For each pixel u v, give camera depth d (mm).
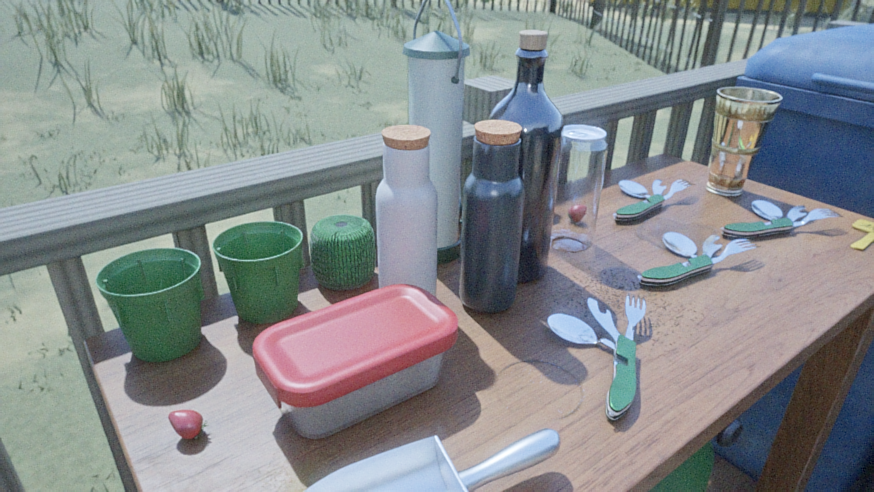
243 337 604
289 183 694
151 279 598
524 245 680
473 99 870
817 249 797
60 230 564
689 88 1142
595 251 780
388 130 563
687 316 652
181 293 539
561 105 989
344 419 491
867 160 1069
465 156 850
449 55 623
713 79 1191
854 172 1092
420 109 659
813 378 949
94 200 617
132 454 468
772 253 785
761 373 569
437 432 495
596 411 520
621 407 502
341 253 653
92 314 639
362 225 675
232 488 442
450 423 504
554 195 672
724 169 936
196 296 567
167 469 456
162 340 553
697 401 533
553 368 570
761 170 1228
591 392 541
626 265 749
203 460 464
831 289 707
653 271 704
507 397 533
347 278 671
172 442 480
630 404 515
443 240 735
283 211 733
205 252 691
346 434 491
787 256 778
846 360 900
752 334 624
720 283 715
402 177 558
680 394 541
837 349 906
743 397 541
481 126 571
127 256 579
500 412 517
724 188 951
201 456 468
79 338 640
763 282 719
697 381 557
